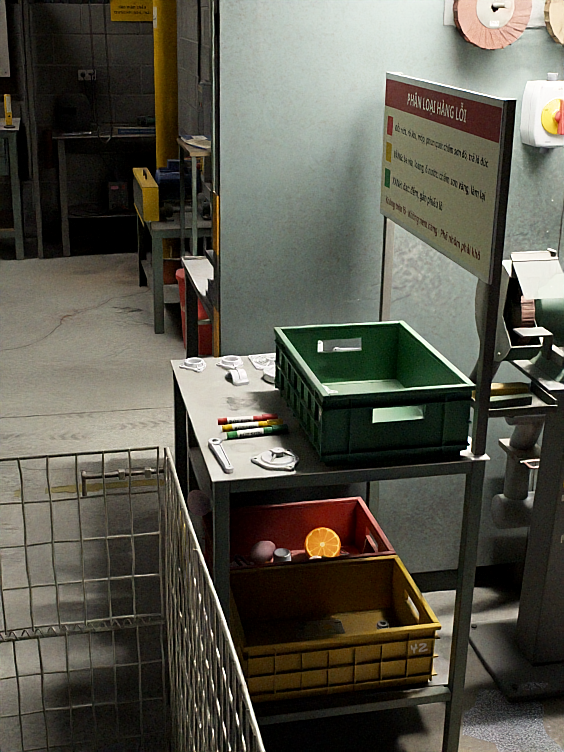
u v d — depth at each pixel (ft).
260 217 8.603
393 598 8.552
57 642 9.405
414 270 9.055
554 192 9.085
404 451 6.947
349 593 8.510
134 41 23.748
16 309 19.204
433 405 6.877
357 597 8.540
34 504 11.930
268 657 7.355
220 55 8.093
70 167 24.404
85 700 8.638
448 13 8.337
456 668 7.607
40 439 13.638
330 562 8.393
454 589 10.363
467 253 6.905
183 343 17.496
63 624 6.705
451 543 10.112
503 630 9.573
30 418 14.326
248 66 8.167
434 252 9.038
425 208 7.638
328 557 8.467
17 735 8.211
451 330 9.329
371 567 8.468
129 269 22.097
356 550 9.522
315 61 8.264
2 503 6.326
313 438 6.990
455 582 10.487
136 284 20.973
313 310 8.982
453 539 10.101
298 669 7.481
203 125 16.961
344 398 6.673
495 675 8.938
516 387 7.976
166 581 6.715
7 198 24.331
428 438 6.954
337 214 8.735
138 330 18.127
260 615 8.403
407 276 9.060
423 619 7.829
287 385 7.687
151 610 9.924
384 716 8.510
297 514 9.384
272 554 9.238
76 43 23.497
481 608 10.045
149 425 14.165
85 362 16.523
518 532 10.238
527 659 9.155
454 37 8.434
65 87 23.771
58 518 11.624
